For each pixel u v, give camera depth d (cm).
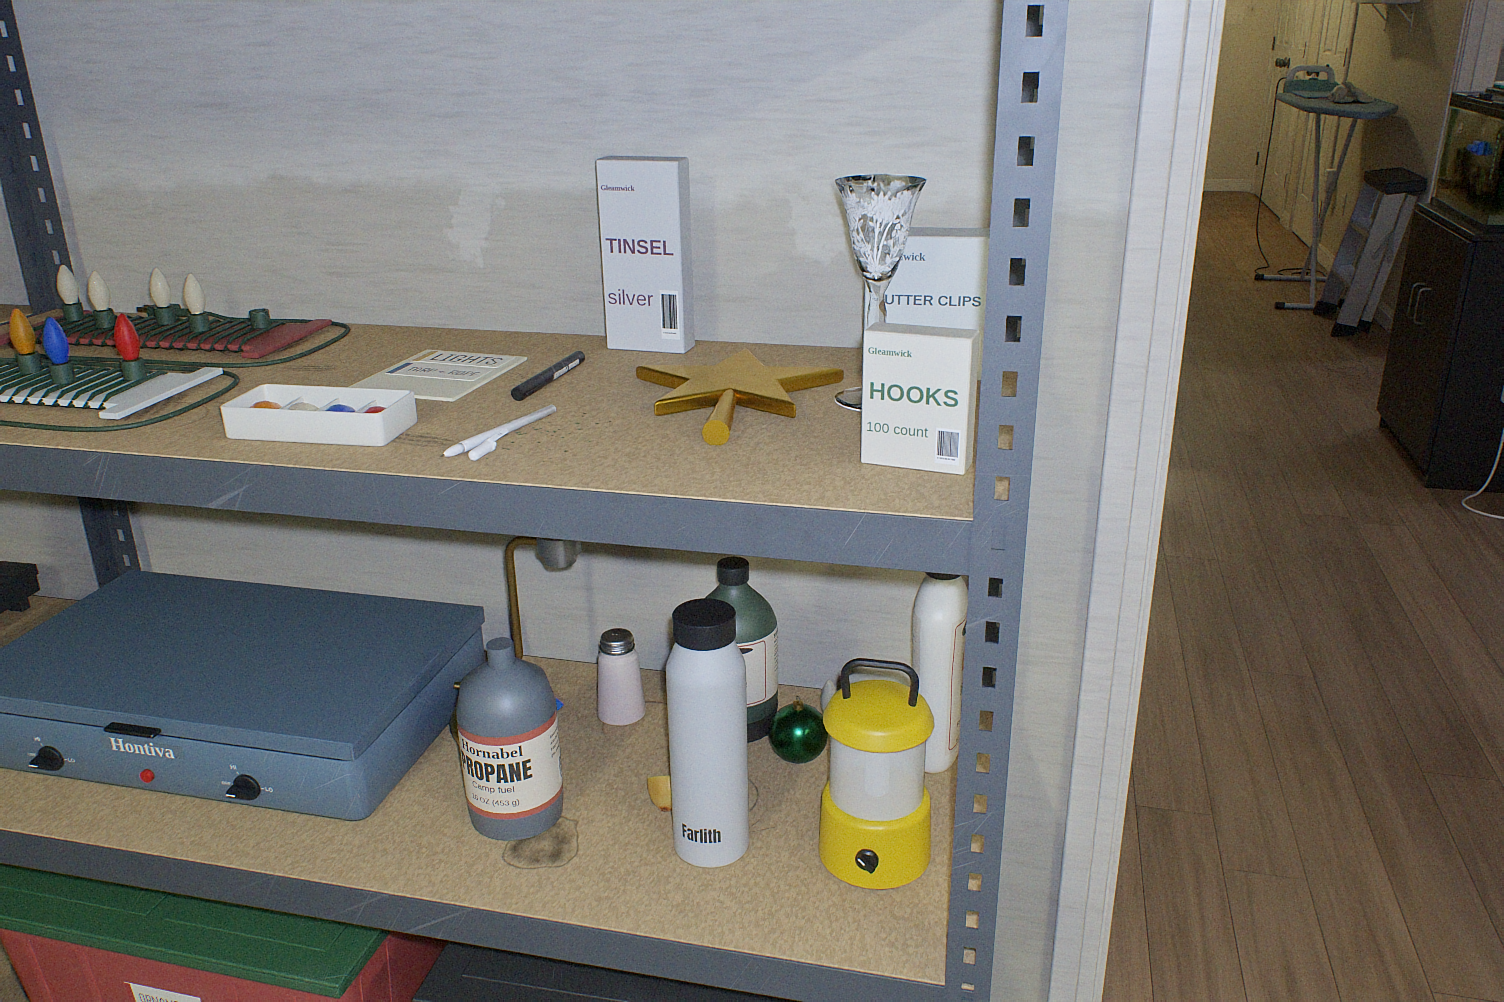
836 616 145.2
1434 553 302.3
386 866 116.8
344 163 138.5
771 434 103.2
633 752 134.1
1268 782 214.8
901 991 102.8
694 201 130.4
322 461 98.6
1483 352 325.8
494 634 158.3
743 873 115.1
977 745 91.7
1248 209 803.3
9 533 172.0
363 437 101.3
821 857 115.8
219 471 99.4
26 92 141.9
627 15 124.8
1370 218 511.2
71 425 108.2
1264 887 189.4
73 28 140.2
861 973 103.1
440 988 122.5
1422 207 360.6
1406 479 349.0
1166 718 234.5
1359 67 590.3
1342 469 357.1
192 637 138.8
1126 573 133.6
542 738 117.4
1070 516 133.6
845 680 110.4
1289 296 566.2
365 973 131.9
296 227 143.0
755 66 123.7
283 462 98.5
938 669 124.4
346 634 139.0
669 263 124.1
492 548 153.3
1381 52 552.2
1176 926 181.7
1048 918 154.2
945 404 91.8
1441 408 333.8
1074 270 123.7
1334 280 527.2
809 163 126.0
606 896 112.4
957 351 89.9
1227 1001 168.0
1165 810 207.8
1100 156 119.1
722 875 114.9
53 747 128.4
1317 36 684.9
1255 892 188.4
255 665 132.6
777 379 112.6
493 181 135.0
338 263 143.4
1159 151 116.2
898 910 110.1
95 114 143.7
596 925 108.9
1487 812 206.0
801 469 95.3
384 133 136.0
